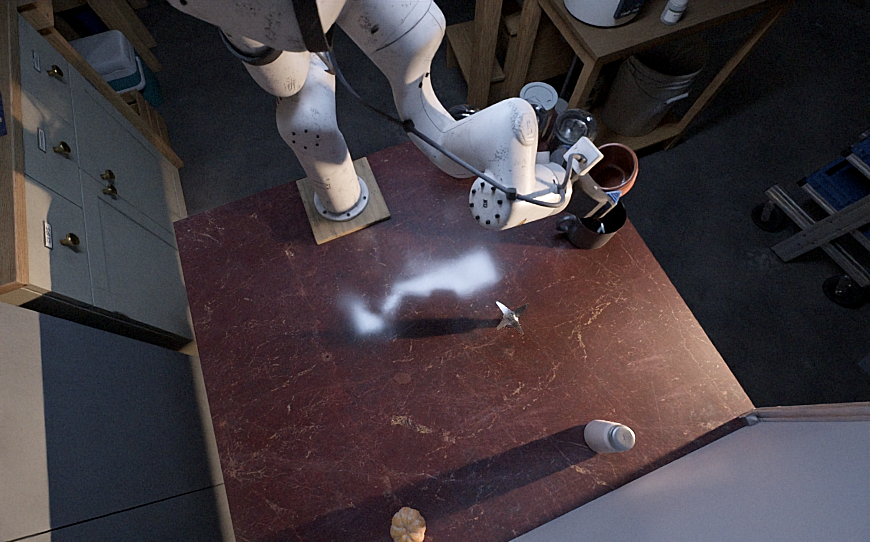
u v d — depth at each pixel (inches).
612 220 33.59
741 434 27.88
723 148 77.75
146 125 68.96
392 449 29.17
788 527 15.51
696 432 29.15
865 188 60.79
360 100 19.40
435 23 15.39
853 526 14.01
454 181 37.26
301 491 28.31
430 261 34.42
